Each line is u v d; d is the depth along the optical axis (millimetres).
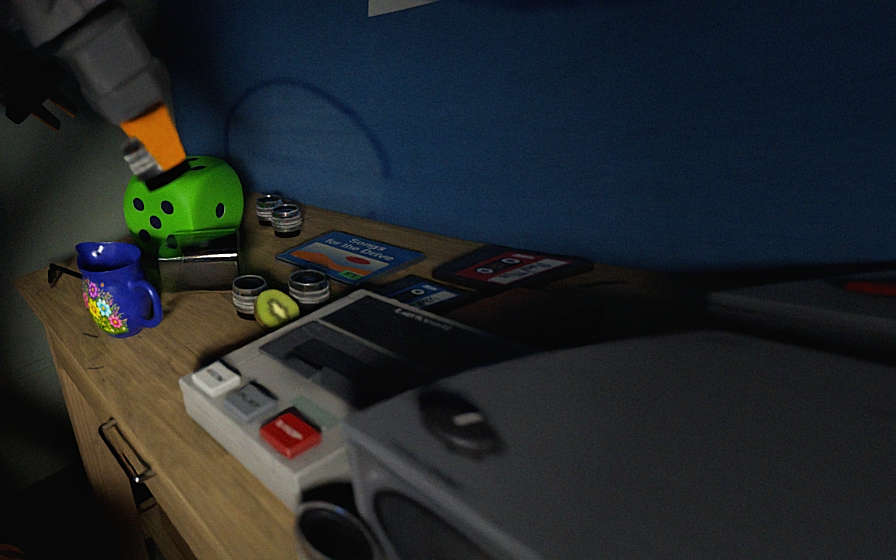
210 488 462
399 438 336
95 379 645
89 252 755
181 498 463
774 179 586
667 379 369
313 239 833
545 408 349
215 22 1067
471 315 556
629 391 360
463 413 324
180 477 480
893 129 558
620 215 640
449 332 509
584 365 377
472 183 720
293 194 1022
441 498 307
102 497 1128
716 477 320
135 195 903
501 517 295
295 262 778
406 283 661
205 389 504
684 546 293
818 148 572
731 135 587
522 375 371
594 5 606
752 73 573
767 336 536
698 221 615
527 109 655
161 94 356
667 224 626
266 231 926
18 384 1359
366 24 773
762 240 603
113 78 366
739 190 597
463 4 672
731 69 577
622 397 356
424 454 325
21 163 1214
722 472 323
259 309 635
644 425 341
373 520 366
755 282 617
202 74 1163
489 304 568
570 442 330
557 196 664
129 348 690
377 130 809
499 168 692
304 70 898
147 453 518
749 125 581
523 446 327
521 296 574
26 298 916
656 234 632
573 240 671
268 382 497
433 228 784
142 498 1434
